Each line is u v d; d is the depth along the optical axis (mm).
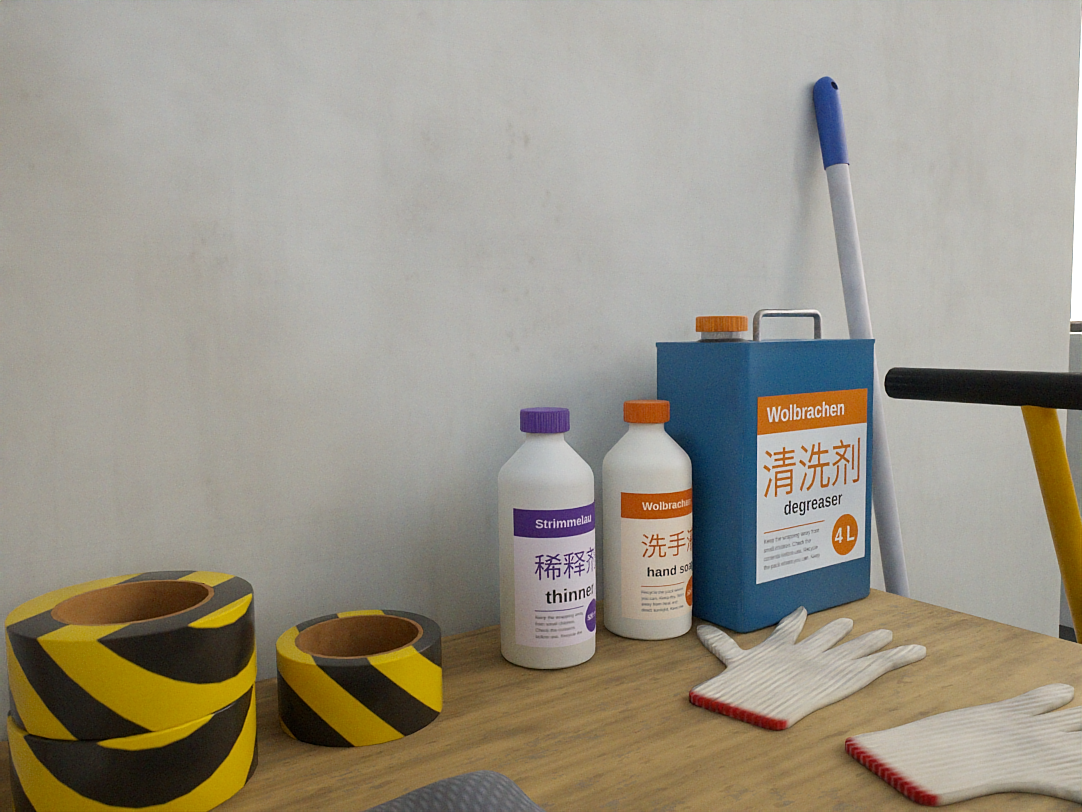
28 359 551
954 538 1163
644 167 824
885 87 1021
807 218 958
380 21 668
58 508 566
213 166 606
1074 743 497
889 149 1033
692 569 736
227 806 455
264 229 629
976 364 1168
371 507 689
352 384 673
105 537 582
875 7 1002
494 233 736
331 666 514
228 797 461
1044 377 707
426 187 698
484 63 721
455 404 725
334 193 656
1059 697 558
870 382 766
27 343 550
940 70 1081
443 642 690
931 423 1117
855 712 554
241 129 615
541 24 750
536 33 748
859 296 919
